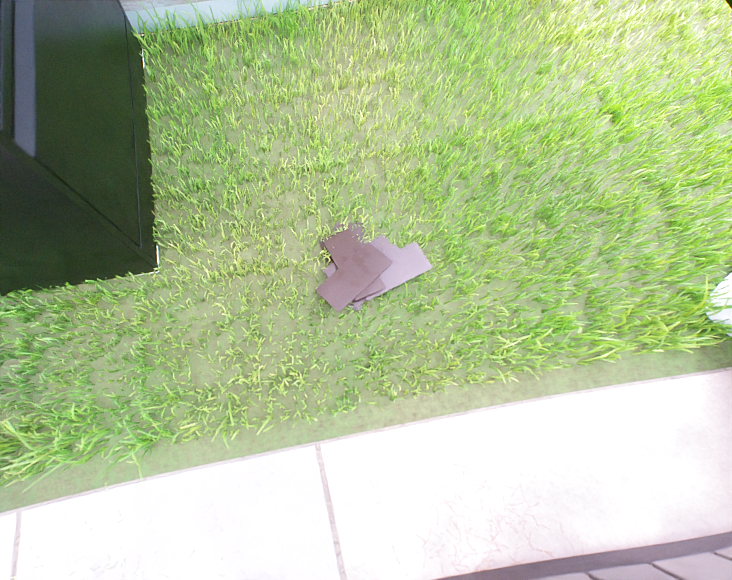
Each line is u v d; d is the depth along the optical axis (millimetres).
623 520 578
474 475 596
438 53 859
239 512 587
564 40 856
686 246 687
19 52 419
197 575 564
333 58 853
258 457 611
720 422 617
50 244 537
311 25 885
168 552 573
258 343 654
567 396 632
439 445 610
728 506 582
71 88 499
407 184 753
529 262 688
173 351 649
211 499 593
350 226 725
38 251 552
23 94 405
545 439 611
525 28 860
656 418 619
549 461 601
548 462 601
